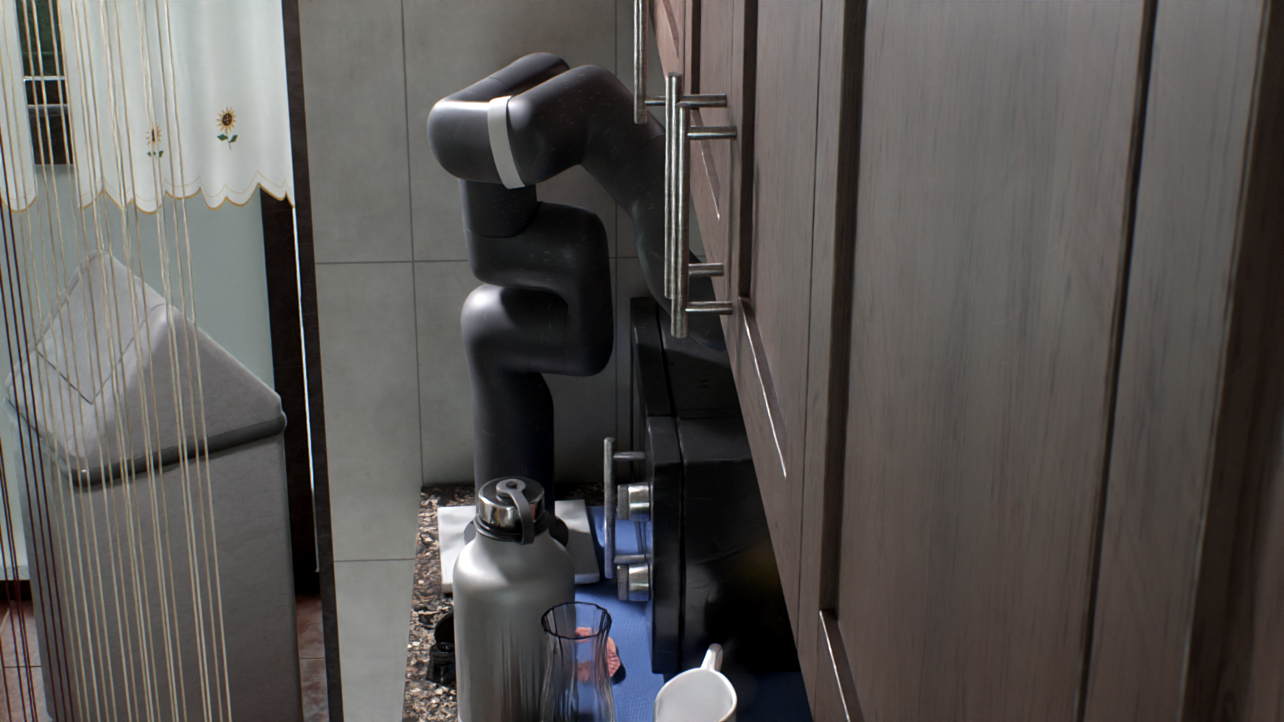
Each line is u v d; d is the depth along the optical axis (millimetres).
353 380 2606
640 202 2020
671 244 1559
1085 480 556
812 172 1072
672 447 2156
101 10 2379
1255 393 447
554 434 2651
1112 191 525
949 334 771
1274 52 419
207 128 3703
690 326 1974
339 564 2708
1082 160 553
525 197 2255
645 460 2255
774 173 1302
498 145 2036
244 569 3558
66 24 3646
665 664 2219
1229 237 438
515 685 2086
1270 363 438
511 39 2444
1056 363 584
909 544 862
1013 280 668
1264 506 443
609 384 2628
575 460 2668
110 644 3455
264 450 3501
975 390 728
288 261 3959
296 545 4201
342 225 2524
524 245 2265
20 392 3501
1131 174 512
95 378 3363
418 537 2533
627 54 2459
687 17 1862
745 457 2132
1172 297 478
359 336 2583
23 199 3754
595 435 2655
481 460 2419
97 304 3461
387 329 2581
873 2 923
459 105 2090
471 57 2450
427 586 2428
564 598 2079
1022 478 661
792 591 1190
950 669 782
